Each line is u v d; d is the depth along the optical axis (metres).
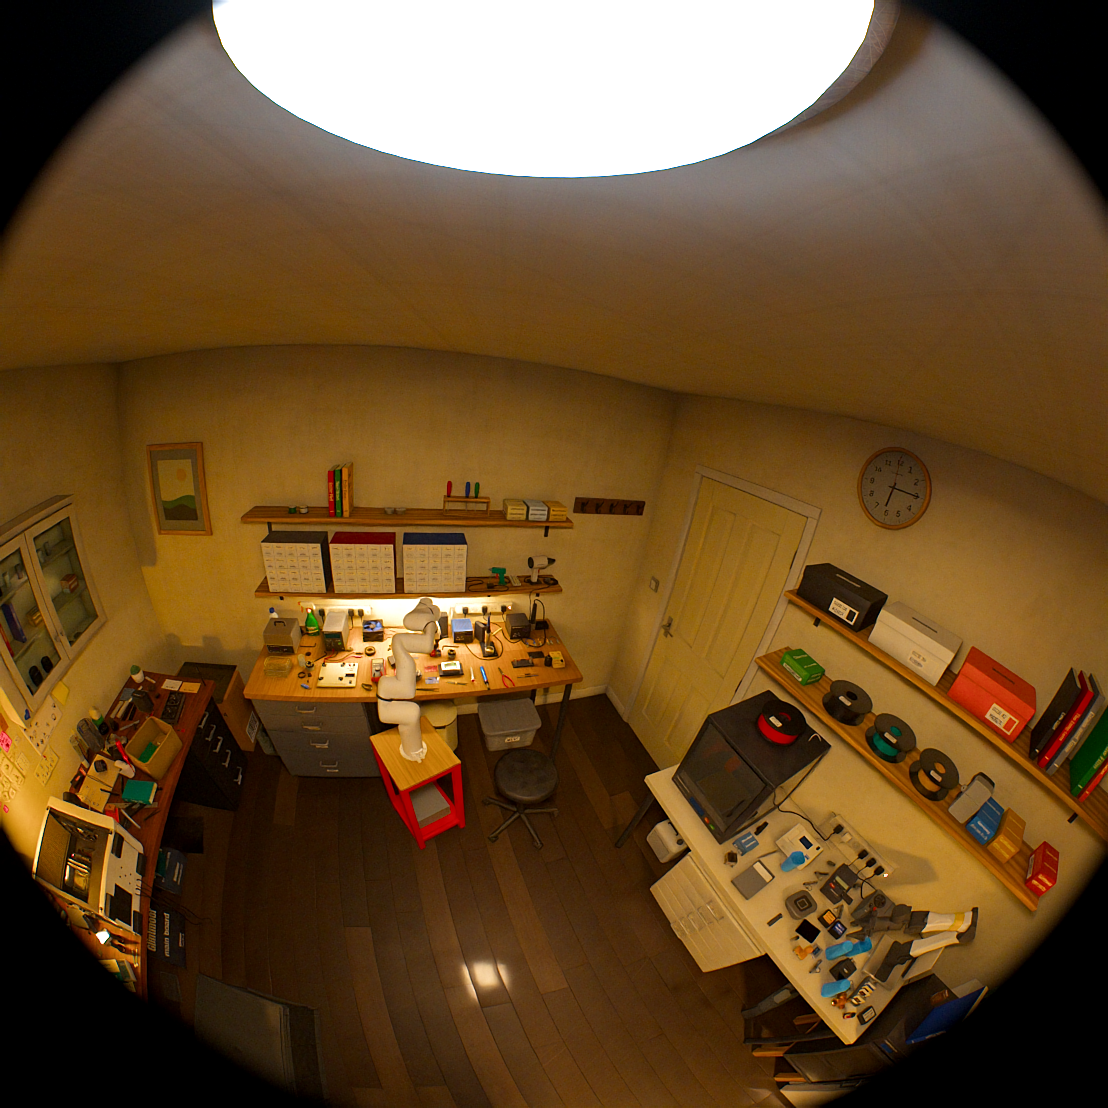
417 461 1.766
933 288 0.186
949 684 0.648
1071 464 0.255
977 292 0.143
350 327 0.998
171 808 0.882
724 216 0.239
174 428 1.160
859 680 1.060
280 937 0.606
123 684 0.912
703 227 0.270
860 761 0.965
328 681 1.469
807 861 0.840
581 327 0.848
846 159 0.106
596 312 0.685
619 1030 0.519
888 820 0.751
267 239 0.286
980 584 0.660
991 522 0.631
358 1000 0.466
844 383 0.693
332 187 0.211
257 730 1.718
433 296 0.659
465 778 1.940
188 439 1.219
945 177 0.065
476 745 2.216
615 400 2.034
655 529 2.403
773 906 0.719
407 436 1.702
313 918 0.797
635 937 1.043
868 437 1.072
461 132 0.102
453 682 1.700
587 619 2.556
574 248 0.384
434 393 1.675
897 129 0.057
